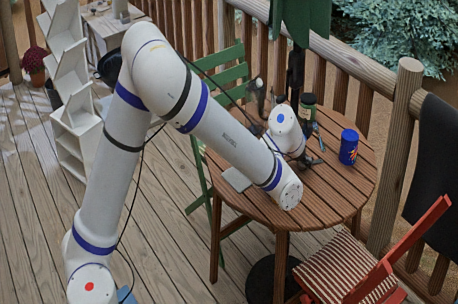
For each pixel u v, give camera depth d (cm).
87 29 404.5
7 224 266.0
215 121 116.1
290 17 151.3
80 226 128.8
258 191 170.2
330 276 169.7
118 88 118.2
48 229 263.6
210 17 314.9
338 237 186.8
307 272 173.3
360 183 171.8
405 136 189.5
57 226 265.6
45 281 233.2
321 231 259.3
